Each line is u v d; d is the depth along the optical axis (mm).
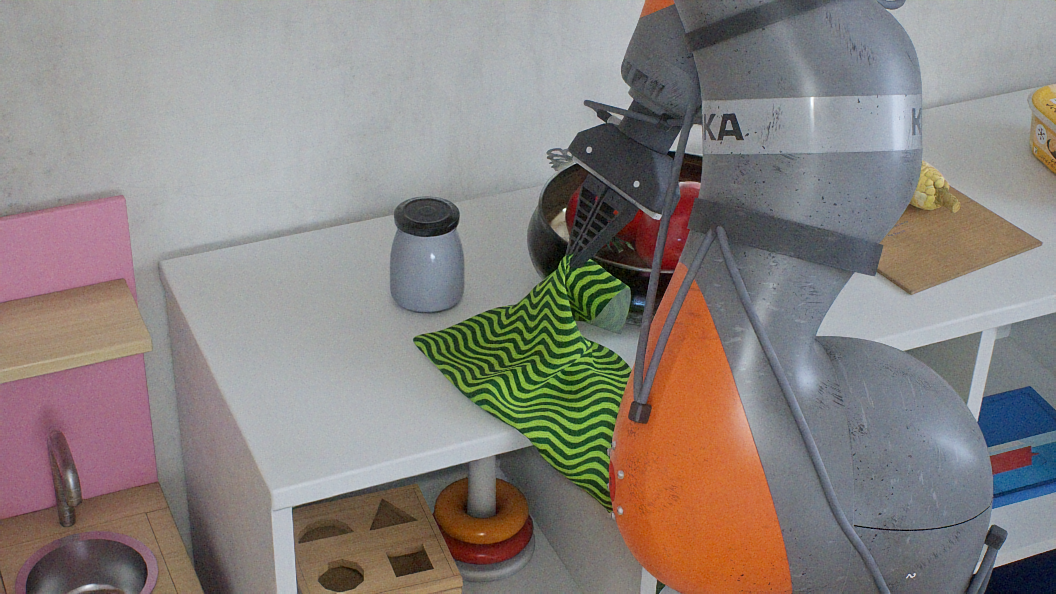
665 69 1446
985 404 2129
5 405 1698
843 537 1039
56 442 1668
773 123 1036
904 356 1101
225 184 1698
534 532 1917
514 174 1834
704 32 1055
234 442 1536
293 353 1571
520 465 1941
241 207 1719
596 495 1533
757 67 1037
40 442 1737
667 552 1064
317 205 1754
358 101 1710
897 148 1045
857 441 1038
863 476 1035
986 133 1958
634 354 1584
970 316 1651
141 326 1609
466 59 1736
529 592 1838
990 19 1994
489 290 1665
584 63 1796
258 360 1561
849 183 1033
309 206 1751
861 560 1050
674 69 1444
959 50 2000
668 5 1440
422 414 1501
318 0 1635
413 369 1556
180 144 1655
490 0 1712
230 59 1630
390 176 1772
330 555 1686
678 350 1058
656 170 1477
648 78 1455
